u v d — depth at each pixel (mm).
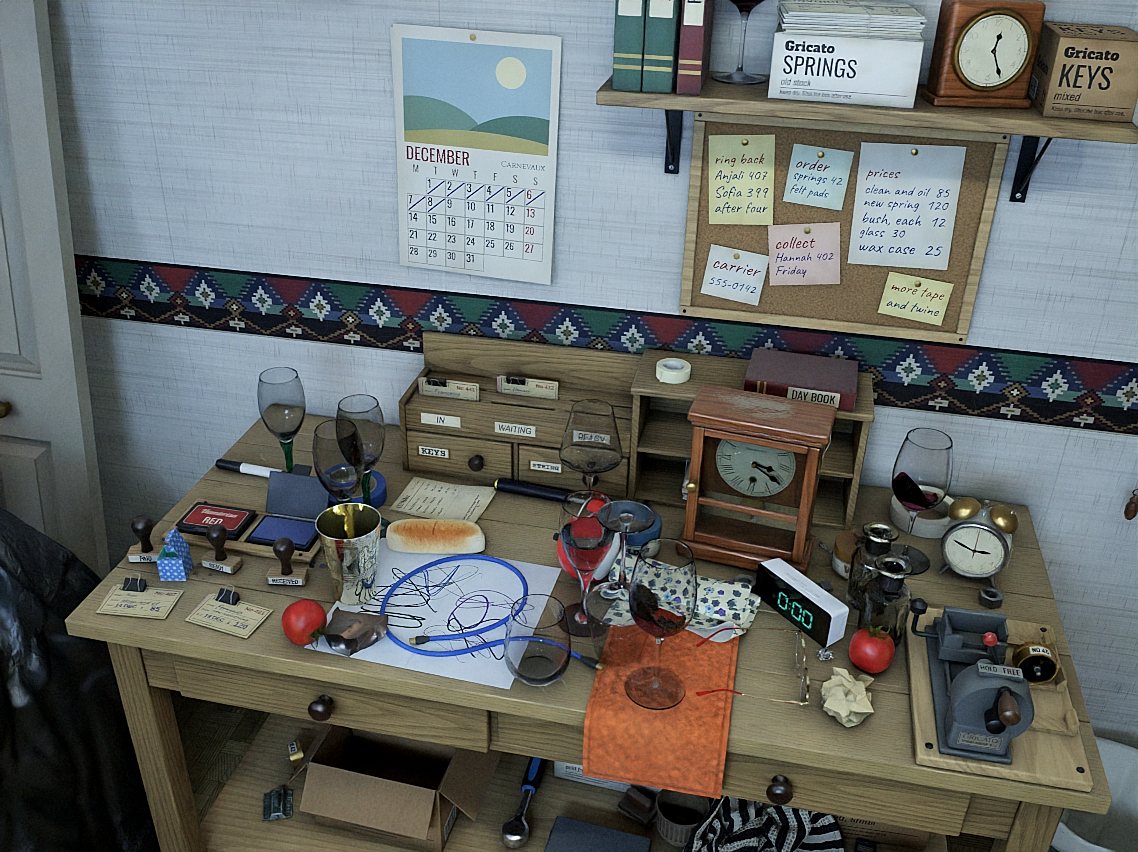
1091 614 1885
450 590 1574
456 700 1403
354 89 1717
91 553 2027
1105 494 1769
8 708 1585
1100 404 1697
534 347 1847
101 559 2041
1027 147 1532
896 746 1318
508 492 1804
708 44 1493
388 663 1434
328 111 1745
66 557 1703
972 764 1274
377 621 1466
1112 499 1771
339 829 1871
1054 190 1557
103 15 1749
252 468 1835
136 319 2030
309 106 1748
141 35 1752
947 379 1734
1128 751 1896
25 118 1743
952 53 1365
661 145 1653
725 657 1450
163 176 1869
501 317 1858
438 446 1818
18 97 1732
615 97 1443
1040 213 1577
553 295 1816
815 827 1860
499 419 1772
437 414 1794
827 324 1719
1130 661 1913
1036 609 1557
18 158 1771
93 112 1839
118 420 2161
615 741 1359
